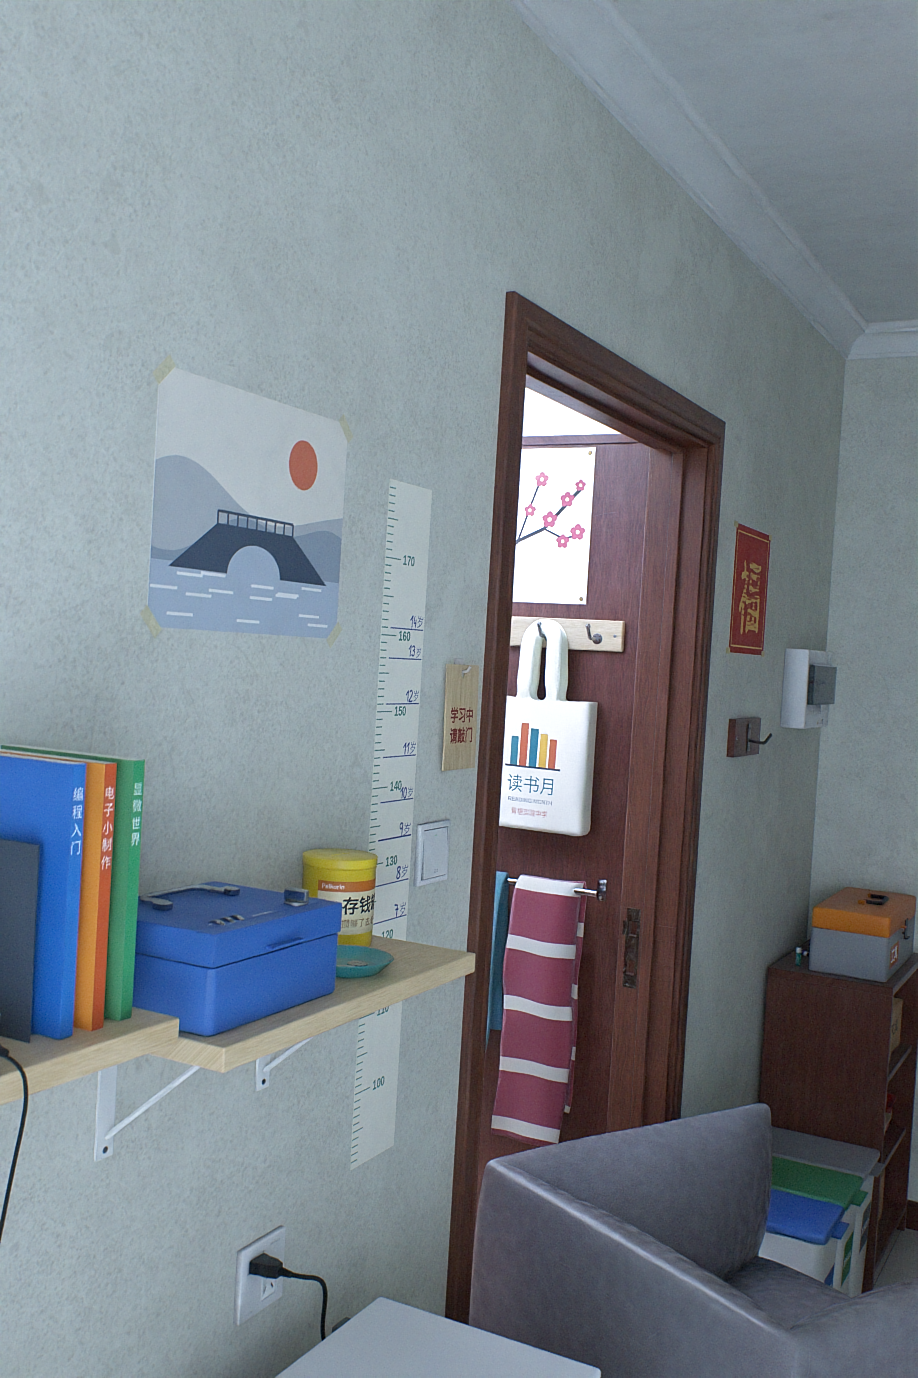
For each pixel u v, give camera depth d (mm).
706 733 2955
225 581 1416
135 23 1245
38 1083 951
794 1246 2836
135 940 1070
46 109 1156
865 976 3416
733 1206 2408
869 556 3881
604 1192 2259
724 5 2034
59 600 1208
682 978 2873
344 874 1484
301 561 1537
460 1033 1980
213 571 1397
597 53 2124
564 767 2988
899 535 3841
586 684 3041
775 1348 1711
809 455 3607
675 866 2856
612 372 2281
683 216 2602
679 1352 1837
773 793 3506
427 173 1732
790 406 3400
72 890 1004
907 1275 3516
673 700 2859
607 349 2262
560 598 3070
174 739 1362
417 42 1688
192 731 1386
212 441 1382
